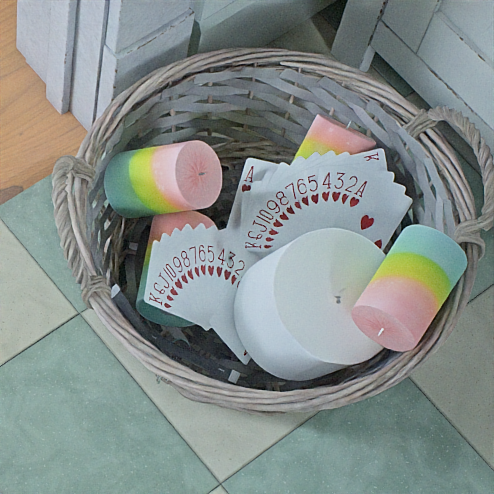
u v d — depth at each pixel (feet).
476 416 4.906
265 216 4.855
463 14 4.791
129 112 4.907
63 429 4.835
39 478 4.758
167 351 4.886
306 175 4.823
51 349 4.960
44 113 5.352
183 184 4.653
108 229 4.990
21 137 5.304
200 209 5.155
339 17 5.608
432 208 4.880
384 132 4.972
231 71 4.988
